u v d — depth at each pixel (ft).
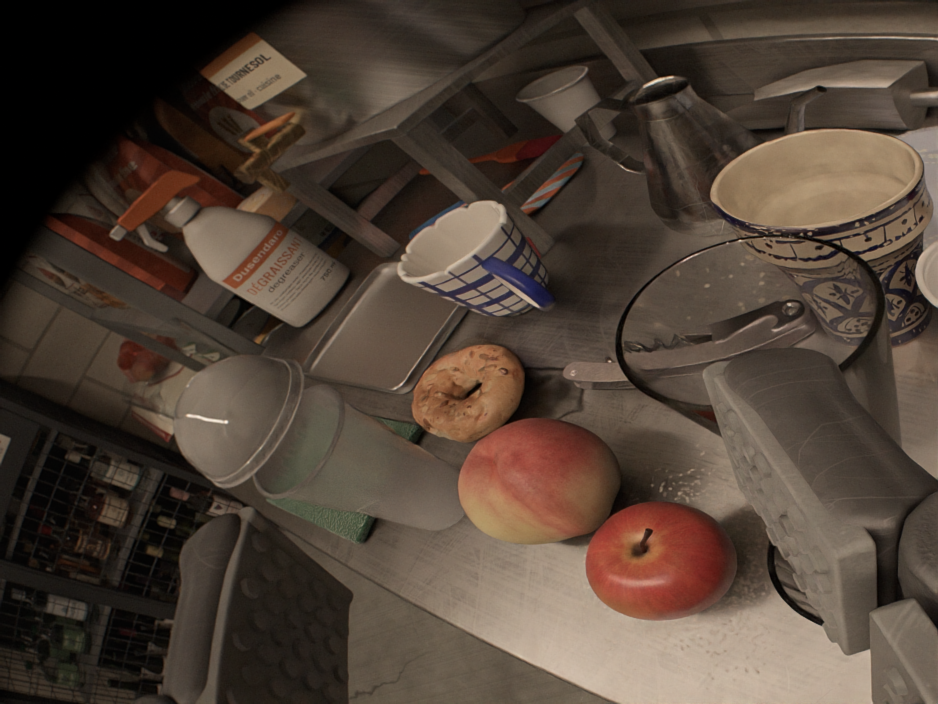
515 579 1.272
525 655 1.207
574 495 1.077
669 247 1.477
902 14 1.190
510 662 4.597
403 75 1.032
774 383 0.227
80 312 2.963
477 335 1.568
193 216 1.351
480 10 0.994
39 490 4.107
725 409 0.243
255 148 1.046
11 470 3.023
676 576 0.962
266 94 0.939
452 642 4.809
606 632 1.175
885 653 0.167
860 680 1.019
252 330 3.198
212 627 0.187
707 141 1.200
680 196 1.334
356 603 5.267
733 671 1.083
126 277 1.408
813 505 0.192
